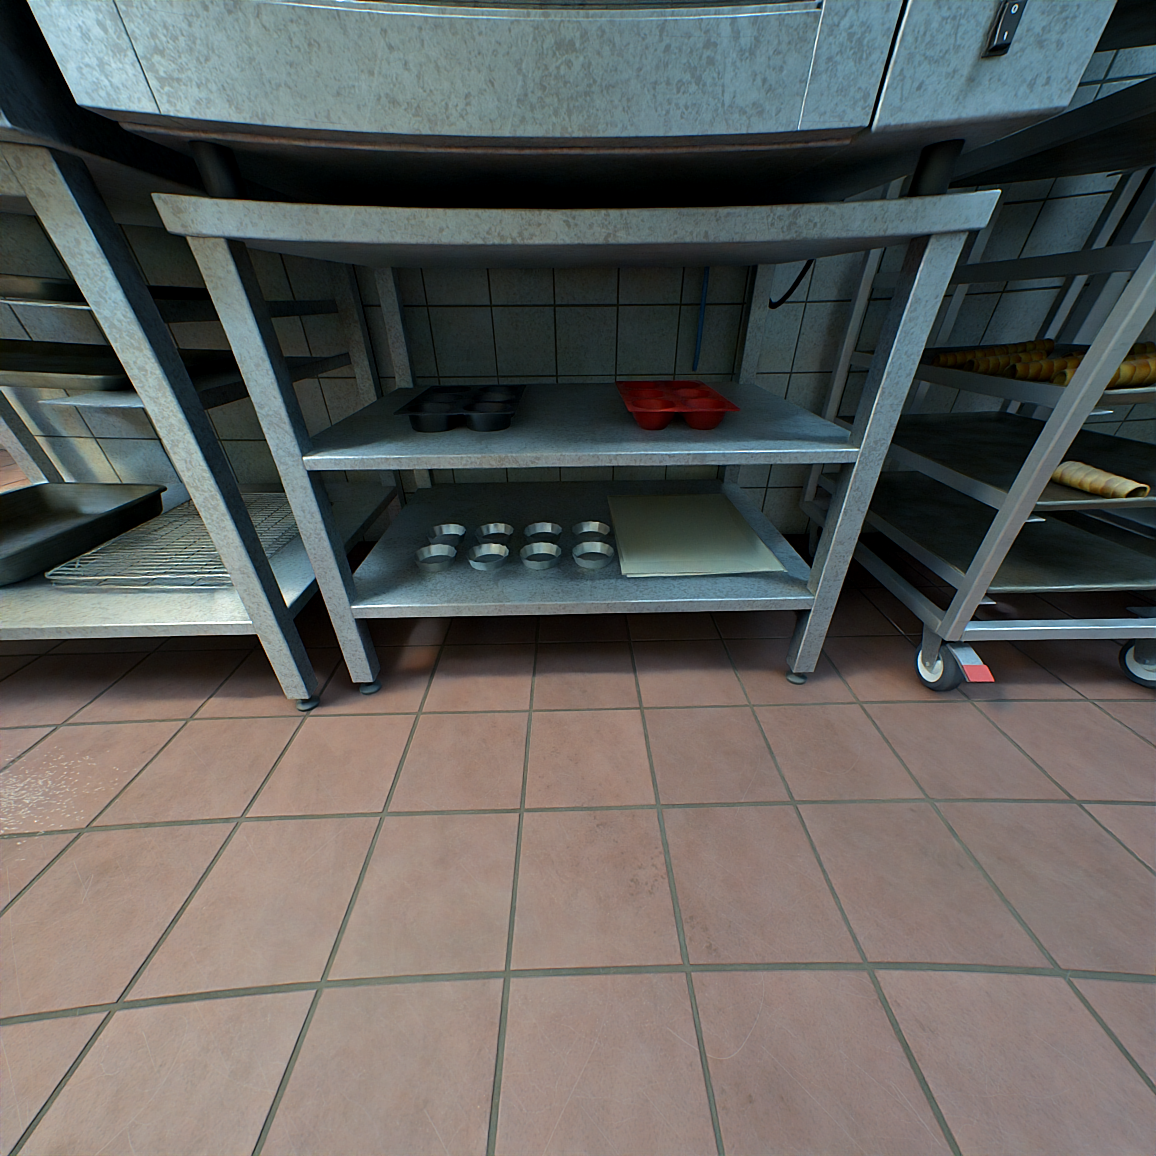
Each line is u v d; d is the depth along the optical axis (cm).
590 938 56.3
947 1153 43.9
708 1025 49.9
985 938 56.9
